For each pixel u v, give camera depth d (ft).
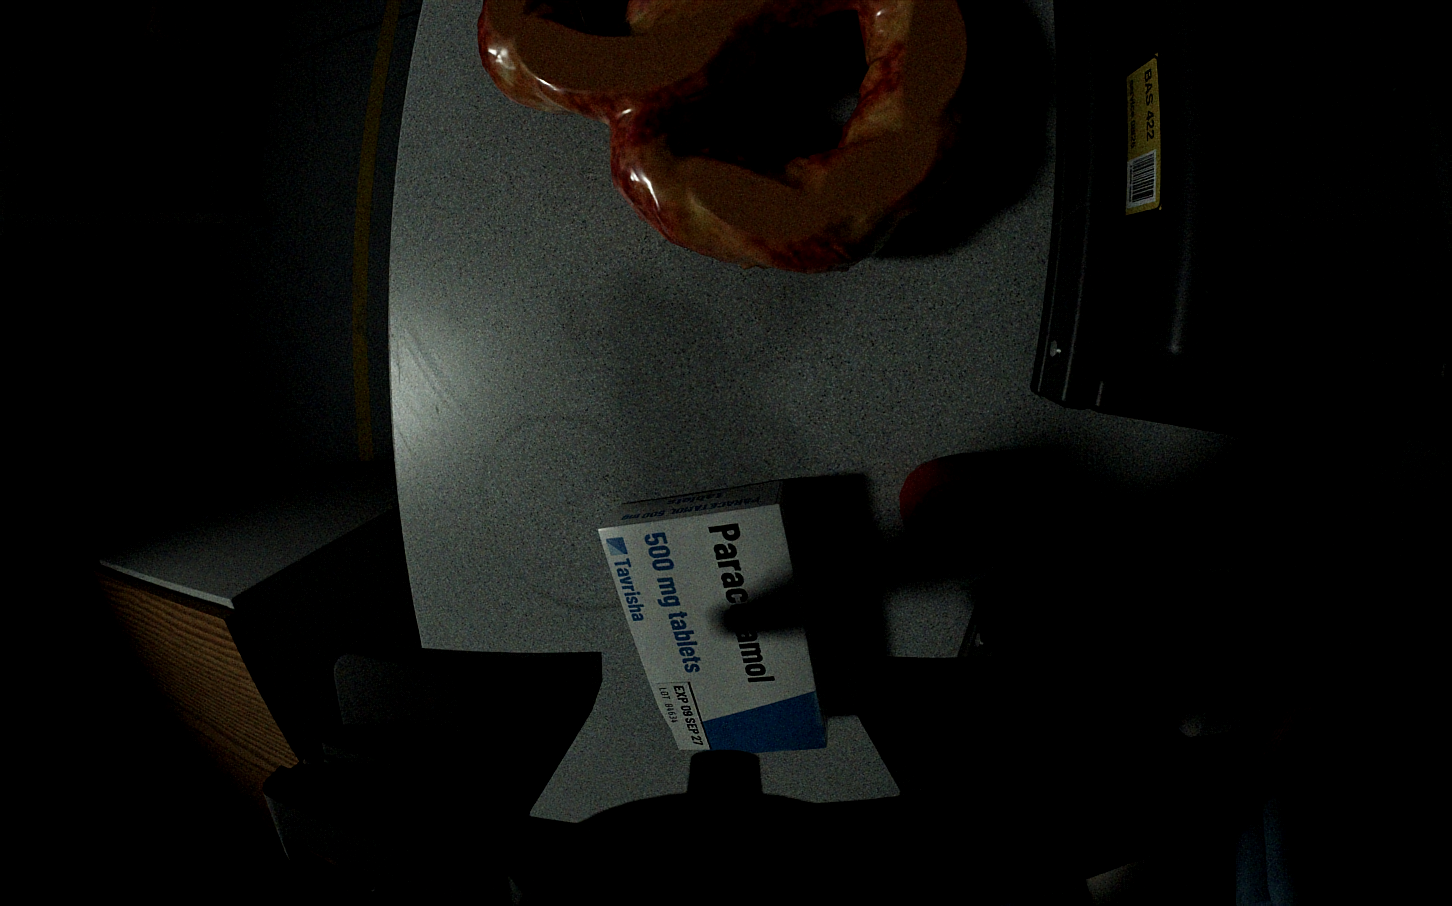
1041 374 0.489
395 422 0.676
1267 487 0.470
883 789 0.668
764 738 0.591
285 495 3.432
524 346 0.613
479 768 0.272
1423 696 0.386
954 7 0.364
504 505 0.667
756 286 0.550
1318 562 0.463
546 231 0.577
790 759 0.680
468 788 0.253
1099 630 0.472
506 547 0.682
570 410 0.619
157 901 1.697
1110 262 0.399
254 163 3.997
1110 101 0.362
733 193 0.413
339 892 3.191
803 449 0.578
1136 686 0.423
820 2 0.391
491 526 0.679
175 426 5.155
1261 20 0.215
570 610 0.685
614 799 0.771
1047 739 0.219
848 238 0.420
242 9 2.899
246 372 4.555
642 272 0.568
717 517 0.535
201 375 4.781
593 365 0.602
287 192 3.976
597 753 0.747
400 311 0.637
